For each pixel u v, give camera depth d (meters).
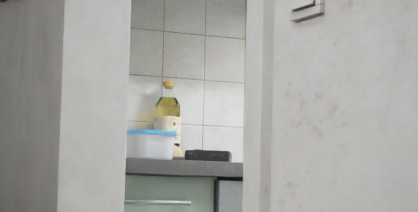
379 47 1.299
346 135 1.355
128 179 2.787
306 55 1.457
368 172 1.305
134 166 2.754
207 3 3.557
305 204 1.436
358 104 1.334
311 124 1.435
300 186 1.451
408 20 1.249
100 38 2.441
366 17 1.329
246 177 1.553
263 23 1.540
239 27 3.603
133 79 3.426
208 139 3.527
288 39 1.506
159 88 3.463
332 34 1.400
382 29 1.296
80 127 2.407
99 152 2.422
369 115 1.310
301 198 1.447
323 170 1.400
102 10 2.447
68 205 2.383
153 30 3.467
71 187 2.389
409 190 1.227
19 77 2.798
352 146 1.341
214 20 3.564
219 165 2.858
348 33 1.365
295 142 1.471
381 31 1.298
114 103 2.445
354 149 1.336
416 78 1.228
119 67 2.456
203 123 3.523
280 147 1.508
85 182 2.404
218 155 3.028
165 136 2.830
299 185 1.454
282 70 1.516
